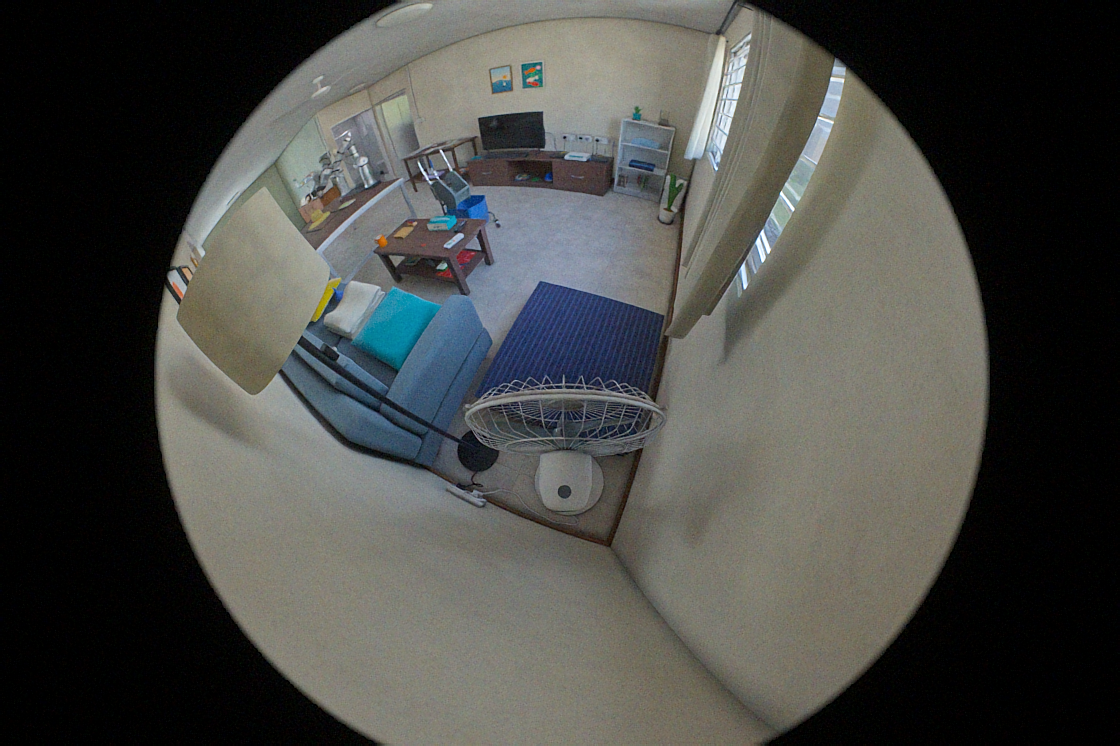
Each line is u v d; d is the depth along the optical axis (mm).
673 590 398
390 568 239
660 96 1507
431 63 1122
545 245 2187
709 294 487
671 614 344
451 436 1058
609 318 1586
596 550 954
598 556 852
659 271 2051
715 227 433
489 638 190
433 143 2628
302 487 253
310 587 93
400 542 337
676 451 799
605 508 1284
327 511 258
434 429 912
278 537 111
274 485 182
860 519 107
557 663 173
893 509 69
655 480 900
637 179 2669
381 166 3932
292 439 376
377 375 1143
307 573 107
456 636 168
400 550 309
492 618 241
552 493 436
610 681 145
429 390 1079
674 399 1051
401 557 289
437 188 1719
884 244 107
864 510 107
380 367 1164
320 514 233
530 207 2534
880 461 109
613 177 2783
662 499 743
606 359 1461
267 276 147
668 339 1629
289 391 708
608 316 1593
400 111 2170
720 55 452
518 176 2748
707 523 424
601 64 1275
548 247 2173
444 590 262
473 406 407
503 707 76
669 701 96
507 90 1761
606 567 717
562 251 2145
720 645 177
